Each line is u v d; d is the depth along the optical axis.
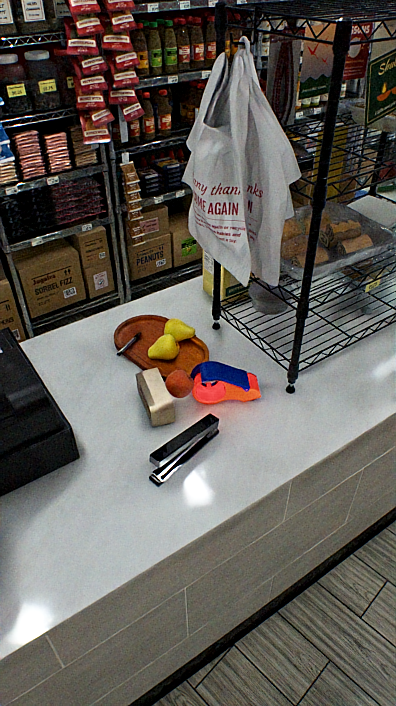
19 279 2.616
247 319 1.450
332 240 1.161
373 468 1.500
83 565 0.889
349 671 1.552
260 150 0.921
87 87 2.136
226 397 1.180
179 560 1.087
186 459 1.058
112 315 1.475
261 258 1.045
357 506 1.618
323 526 1.529
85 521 0.957
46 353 1.346
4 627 0.808
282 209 0.947
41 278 2.660
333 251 1.213
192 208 1.163
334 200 1.409
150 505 0.983
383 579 1.777
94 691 1.222
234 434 1.119
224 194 1.016
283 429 1.128
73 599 0.843
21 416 0.924
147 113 2.493
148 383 1.154
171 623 1.260
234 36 2.536
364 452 1.379
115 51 2.132
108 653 1.144
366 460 1.424
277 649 1.607
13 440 0.943
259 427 1.134
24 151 2.246
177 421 1.151
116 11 2.043
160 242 3.006
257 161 0.941
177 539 0.926
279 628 1.657
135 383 1.251
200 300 1.529
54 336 1.402
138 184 2.758
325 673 1.550
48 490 1.012
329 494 1.403
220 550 1.183
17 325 2.698
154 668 1.371
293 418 1.153
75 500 0.993
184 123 2.809
